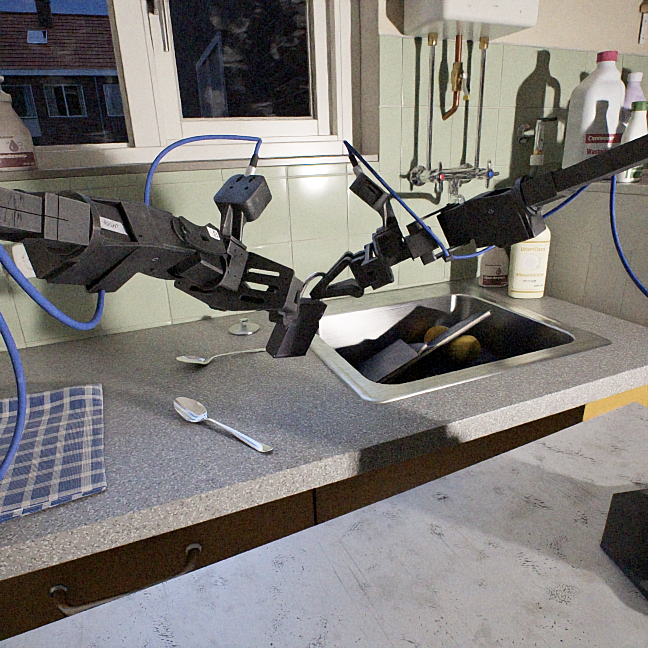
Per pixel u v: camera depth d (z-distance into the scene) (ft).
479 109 3.761
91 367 2.813
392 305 3.744
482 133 4.027
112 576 1.819
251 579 1.492
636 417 2.287
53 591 1.728
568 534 1.611
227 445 1.990
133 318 3.392
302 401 2.326
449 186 3.868
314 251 3.773
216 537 1.951
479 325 3.845
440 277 4.335
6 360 2.966
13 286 3.033
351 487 2.154
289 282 1.496
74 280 1.096
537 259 3.639
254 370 2.688
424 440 2.056
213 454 1.933
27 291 0.753
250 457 1.904
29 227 0.819
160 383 2.575
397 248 1.941
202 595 1.442
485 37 3.568
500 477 1.914
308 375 2.600
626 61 4.388
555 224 3.813
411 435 2.016
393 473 2.230
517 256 3.672
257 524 2.012
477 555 1.546
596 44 4.215
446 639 1.278
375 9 3.425
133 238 1.102
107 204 1.075
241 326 3.405
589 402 2.440
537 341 3.284
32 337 3.171
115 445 2.019
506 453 2.064
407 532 1.656
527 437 2.538
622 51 4.354
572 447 2.082
